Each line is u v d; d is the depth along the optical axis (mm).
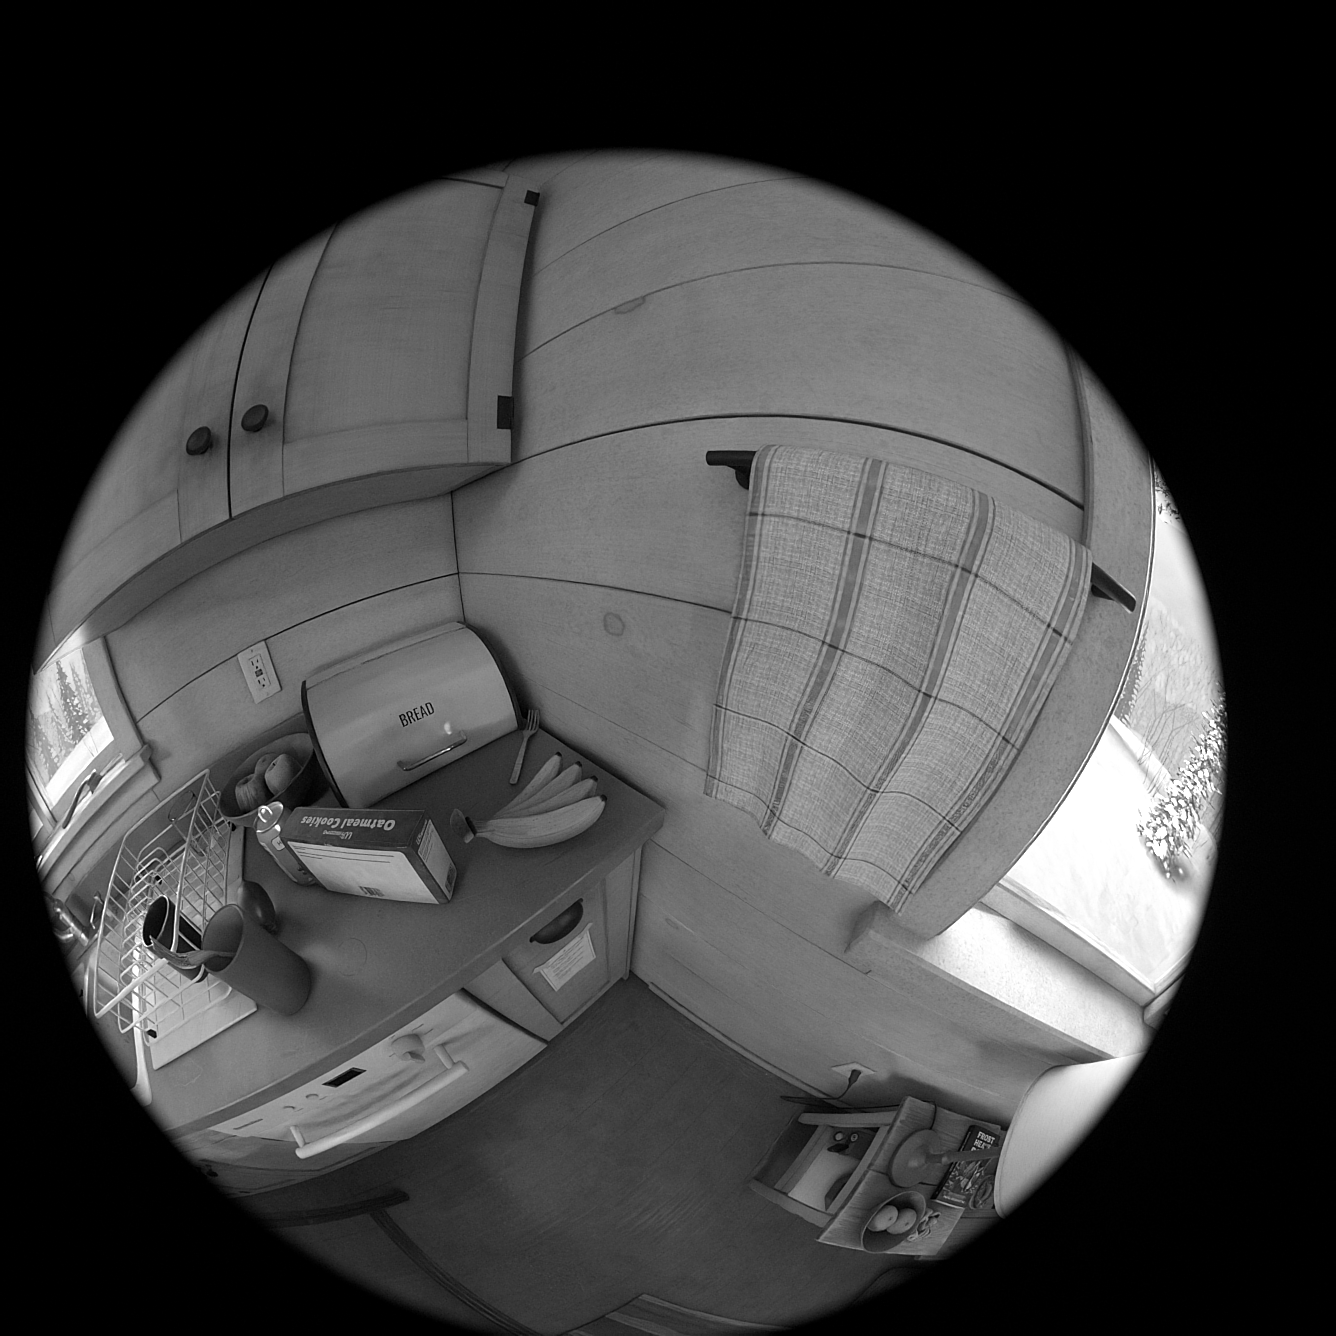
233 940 159
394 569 551
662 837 556
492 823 384
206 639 275
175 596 180
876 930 277
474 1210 268
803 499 157
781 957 471
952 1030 244
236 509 132
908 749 171
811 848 264
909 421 109
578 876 385
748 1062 761
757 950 508
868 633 171
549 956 511
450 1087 429
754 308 108
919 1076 304
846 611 173
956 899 216
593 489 338
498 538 508
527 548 469
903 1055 330
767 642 226
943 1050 258
